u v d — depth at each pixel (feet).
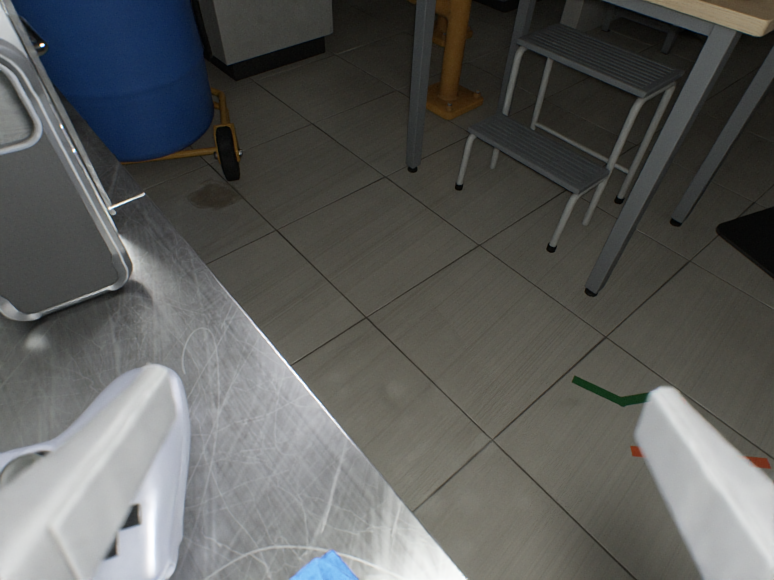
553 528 3.248
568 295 4.598
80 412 0.885
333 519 0.775
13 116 1.535
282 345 4.160
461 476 3.461
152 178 5.637
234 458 0.836
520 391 3.919
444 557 0.743
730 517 0.242
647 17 8.137
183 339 0.995
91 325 1.013
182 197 5.425
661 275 4.796
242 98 6.886
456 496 3.370
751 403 3.890
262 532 0.760
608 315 4.450
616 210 5.437
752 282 4.758
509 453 3.578
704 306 4.545
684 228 5.264
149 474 0.661
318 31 7.580
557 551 3.157
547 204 5.480
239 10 6.620
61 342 0.984
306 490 0.804
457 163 5.962
